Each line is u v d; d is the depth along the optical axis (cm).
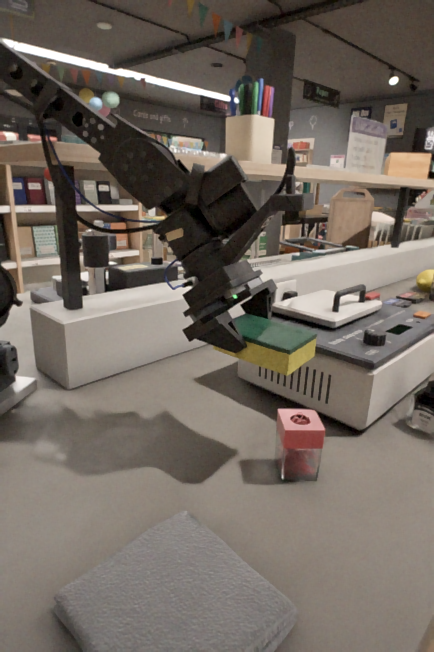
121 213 296.3
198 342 85.5
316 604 33.6
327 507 43.9
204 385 69.9
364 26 475.6
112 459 50.3
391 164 147.5
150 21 479.8
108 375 71.2
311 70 657.5
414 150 753.7
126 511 42.4
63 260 66.6
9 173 219.0
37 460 49.7
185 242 47.4
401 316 72.6
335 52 568.2
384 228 223.6
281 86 513.2
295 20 439.5
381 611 33.2
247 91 85.2
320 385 59.1
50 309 68.8
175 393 66.8
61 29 518.1
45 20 490.8
